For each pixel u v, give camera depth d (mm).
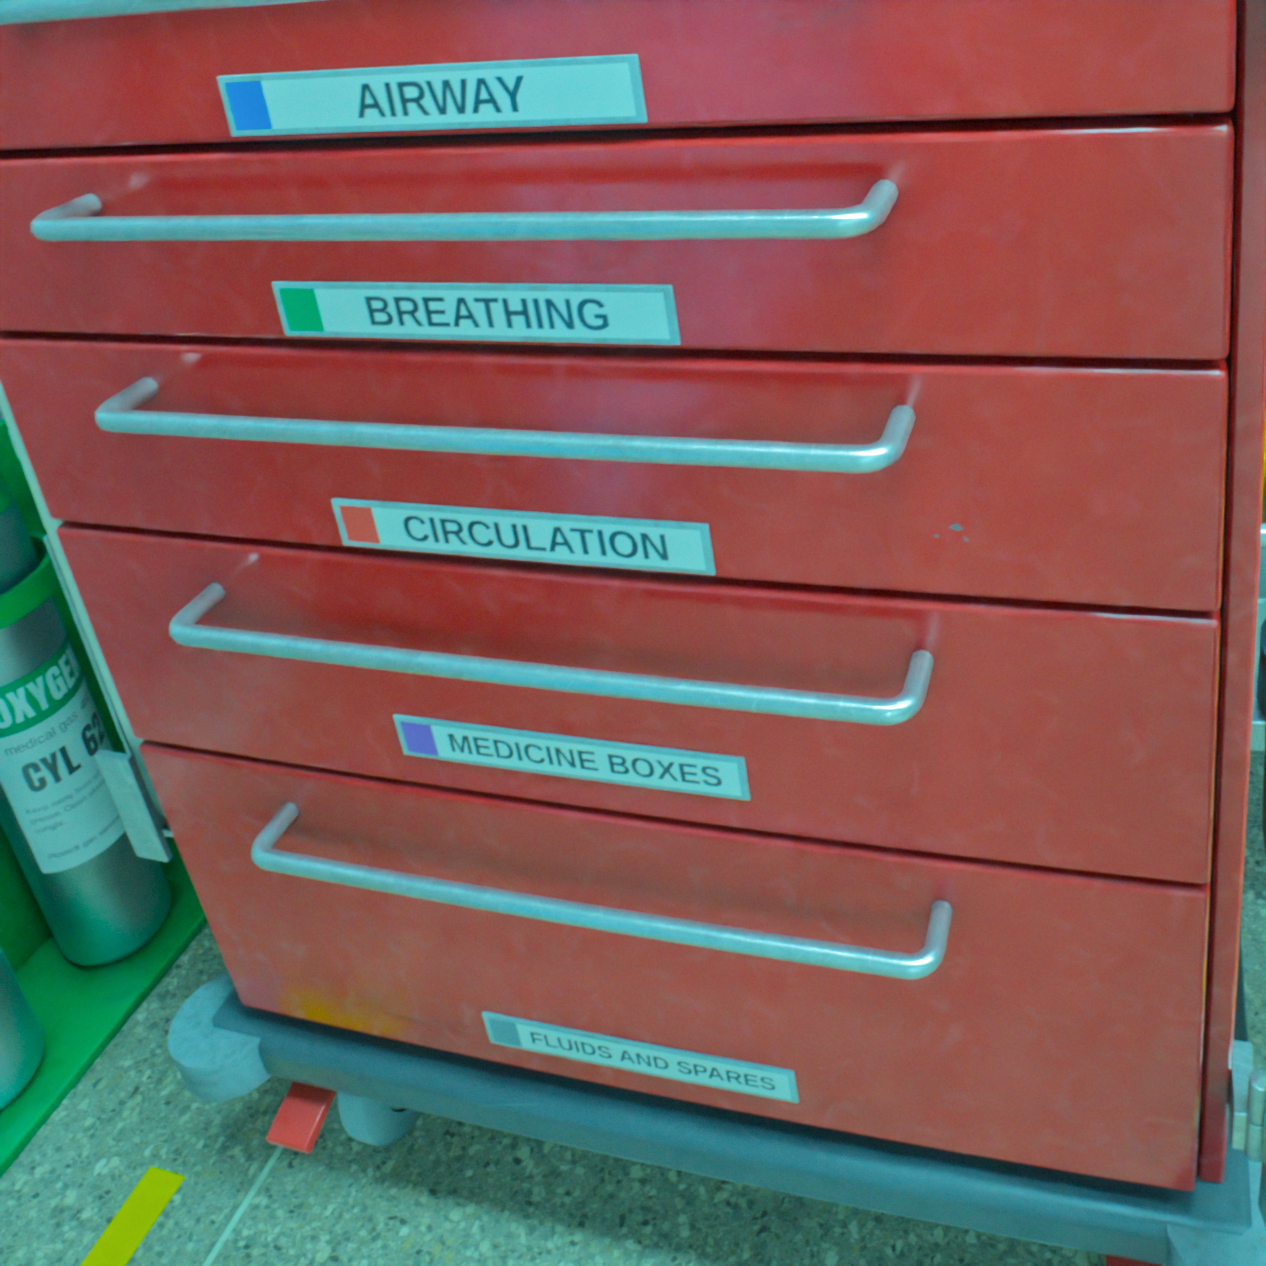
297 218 498
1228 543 511
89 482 645
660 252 506
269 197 545
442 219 480
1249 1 431
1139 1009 596
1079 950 591
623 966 681
